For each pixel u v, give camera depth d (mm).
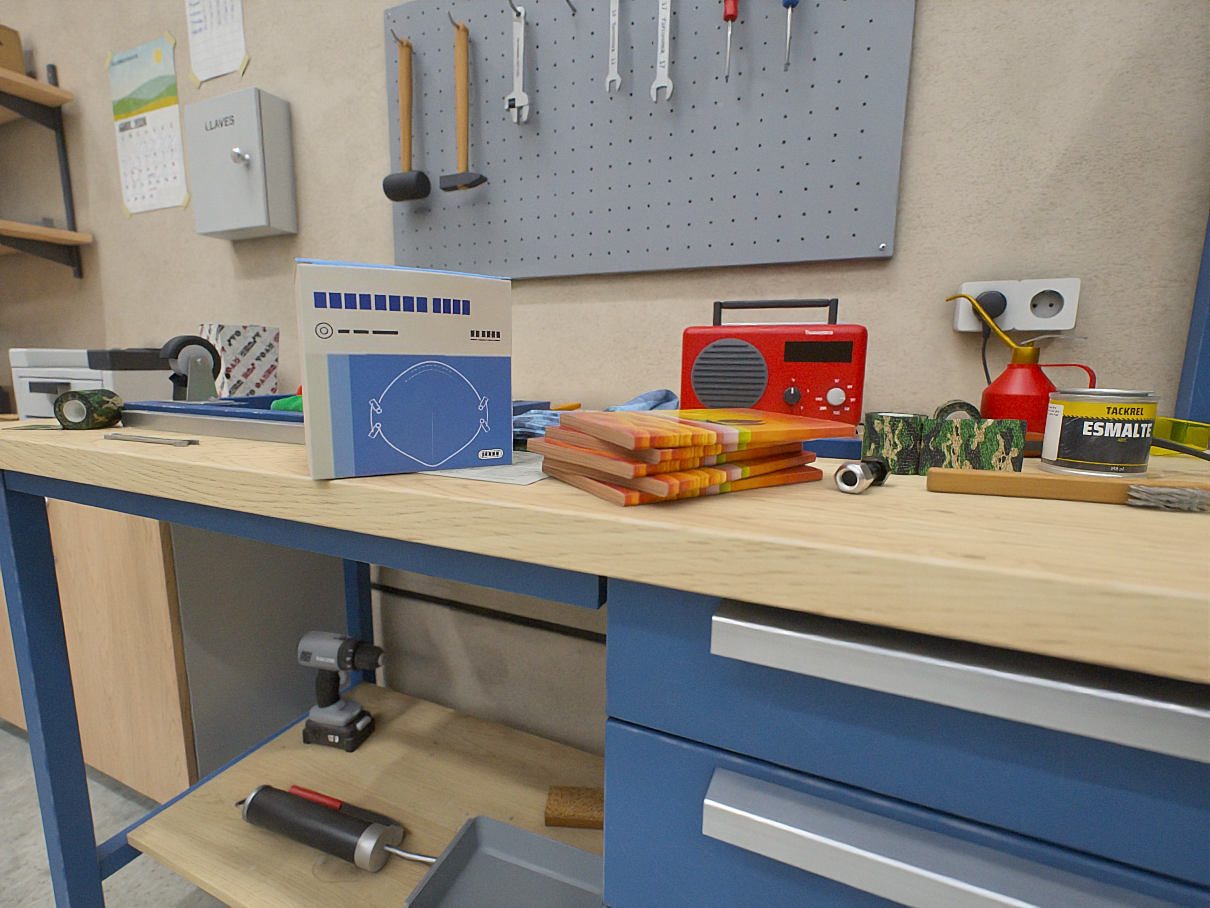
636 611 396
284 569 1291
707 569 328
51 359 1242
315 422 433
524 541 378
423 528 413
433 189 1195
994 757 316
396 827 916
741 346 824
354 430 445
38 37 1721
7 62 1683
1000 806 319
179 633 1095
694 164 972
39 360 1223
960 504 390
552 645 1257
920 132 849
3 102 1614
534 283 1149
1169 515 367
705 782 392
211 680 1157
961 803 327
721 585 326
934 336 878
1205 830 282
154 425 733
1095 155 772
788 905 380
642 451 375
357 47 1246
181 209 1562
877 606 293
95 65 1627
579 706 1250
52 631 821
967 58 814
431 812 980
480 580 451
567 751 1138
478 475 466
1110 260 781
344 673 1141
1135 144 754
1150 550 296
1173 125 737
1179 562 279
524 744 1157
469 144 1145
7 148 1877
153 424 733
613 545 351
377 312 434
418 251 1234
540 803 1003
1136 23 738
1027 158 802
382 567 1439
